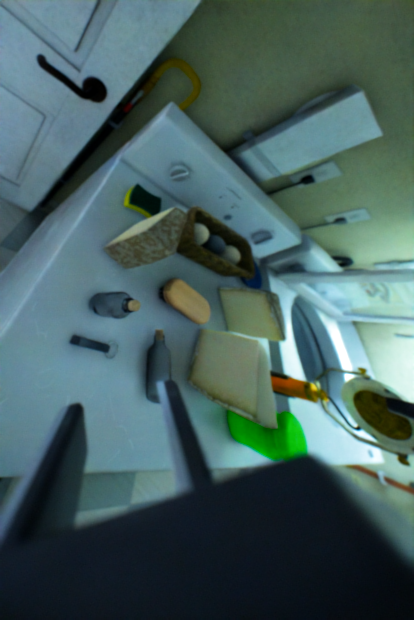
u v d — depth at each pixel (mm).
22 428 220
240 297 490
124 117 610
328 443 552
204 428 350
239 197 567
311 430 529
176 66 471
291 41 424
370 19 376
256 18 408
